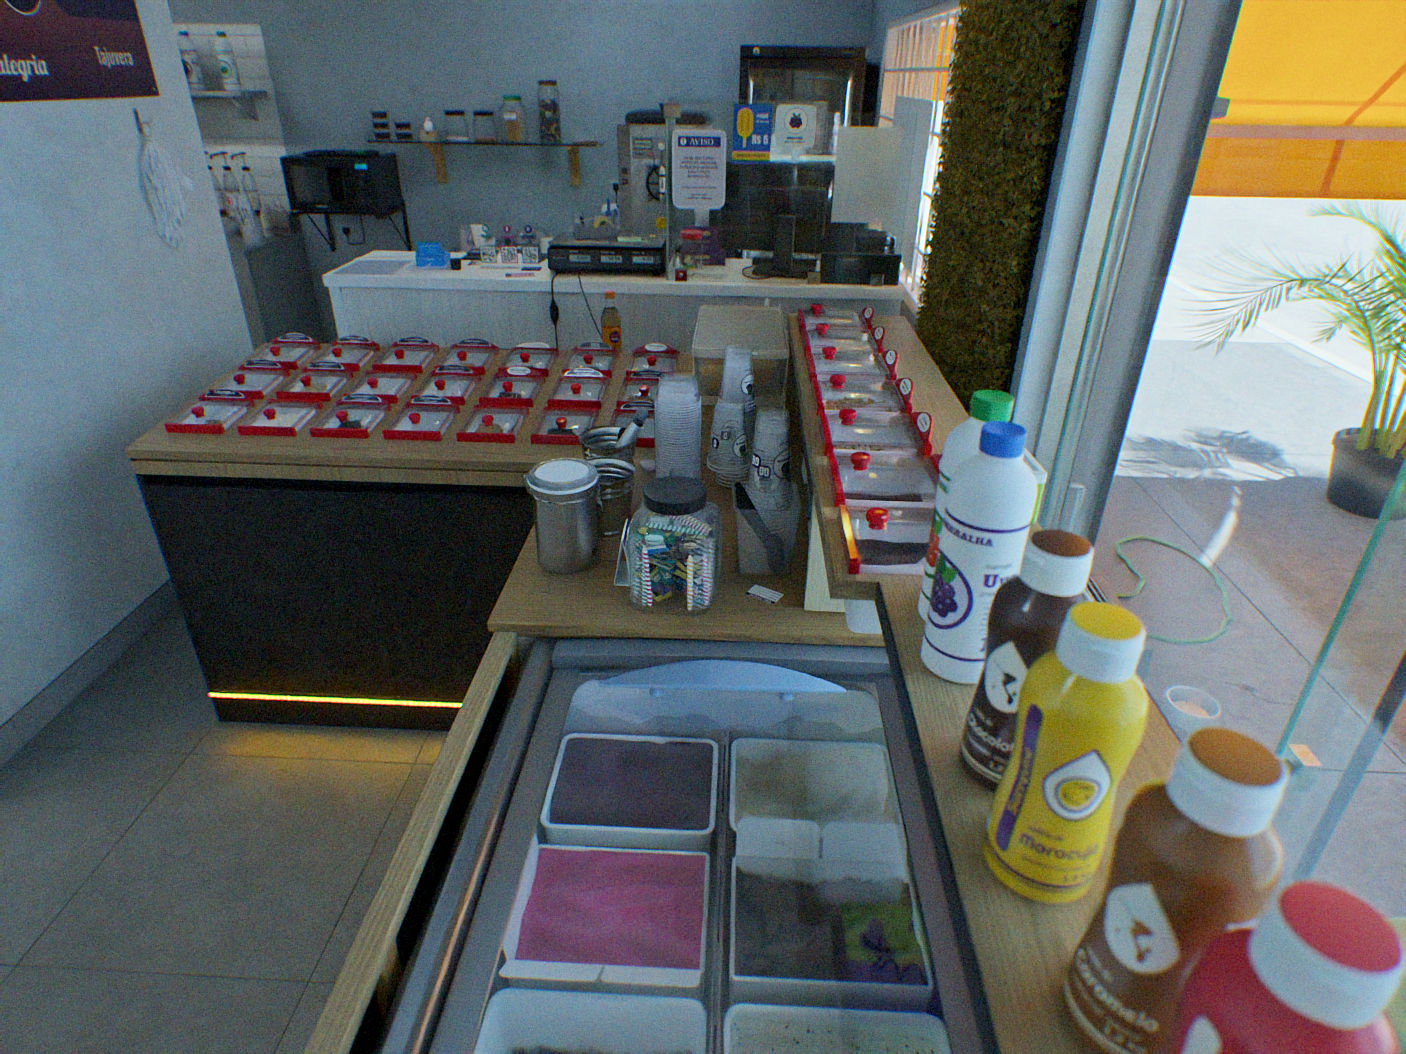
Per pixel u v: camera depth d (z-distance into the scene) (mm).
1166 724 825
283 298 4793
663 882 1233
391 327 3118
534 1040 1092
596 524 1596
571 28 4414
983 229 2056
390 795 2308
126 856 2119
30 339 2438
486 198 4839
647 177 4163
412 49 4496
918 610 996
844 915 1245
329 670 2444
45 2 2445
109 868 2087
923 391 1687
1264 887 449
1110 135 1612
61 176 2529
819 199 2946
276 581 2303
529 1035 1088
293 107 4659
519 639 1487
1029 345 1815
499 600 1507
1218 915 455
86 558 2679
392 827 2211
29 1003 1785
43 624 2520
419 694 2470
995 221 1925
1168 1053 430
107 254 2723
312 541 2235
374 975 912
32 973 1844
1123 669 556
